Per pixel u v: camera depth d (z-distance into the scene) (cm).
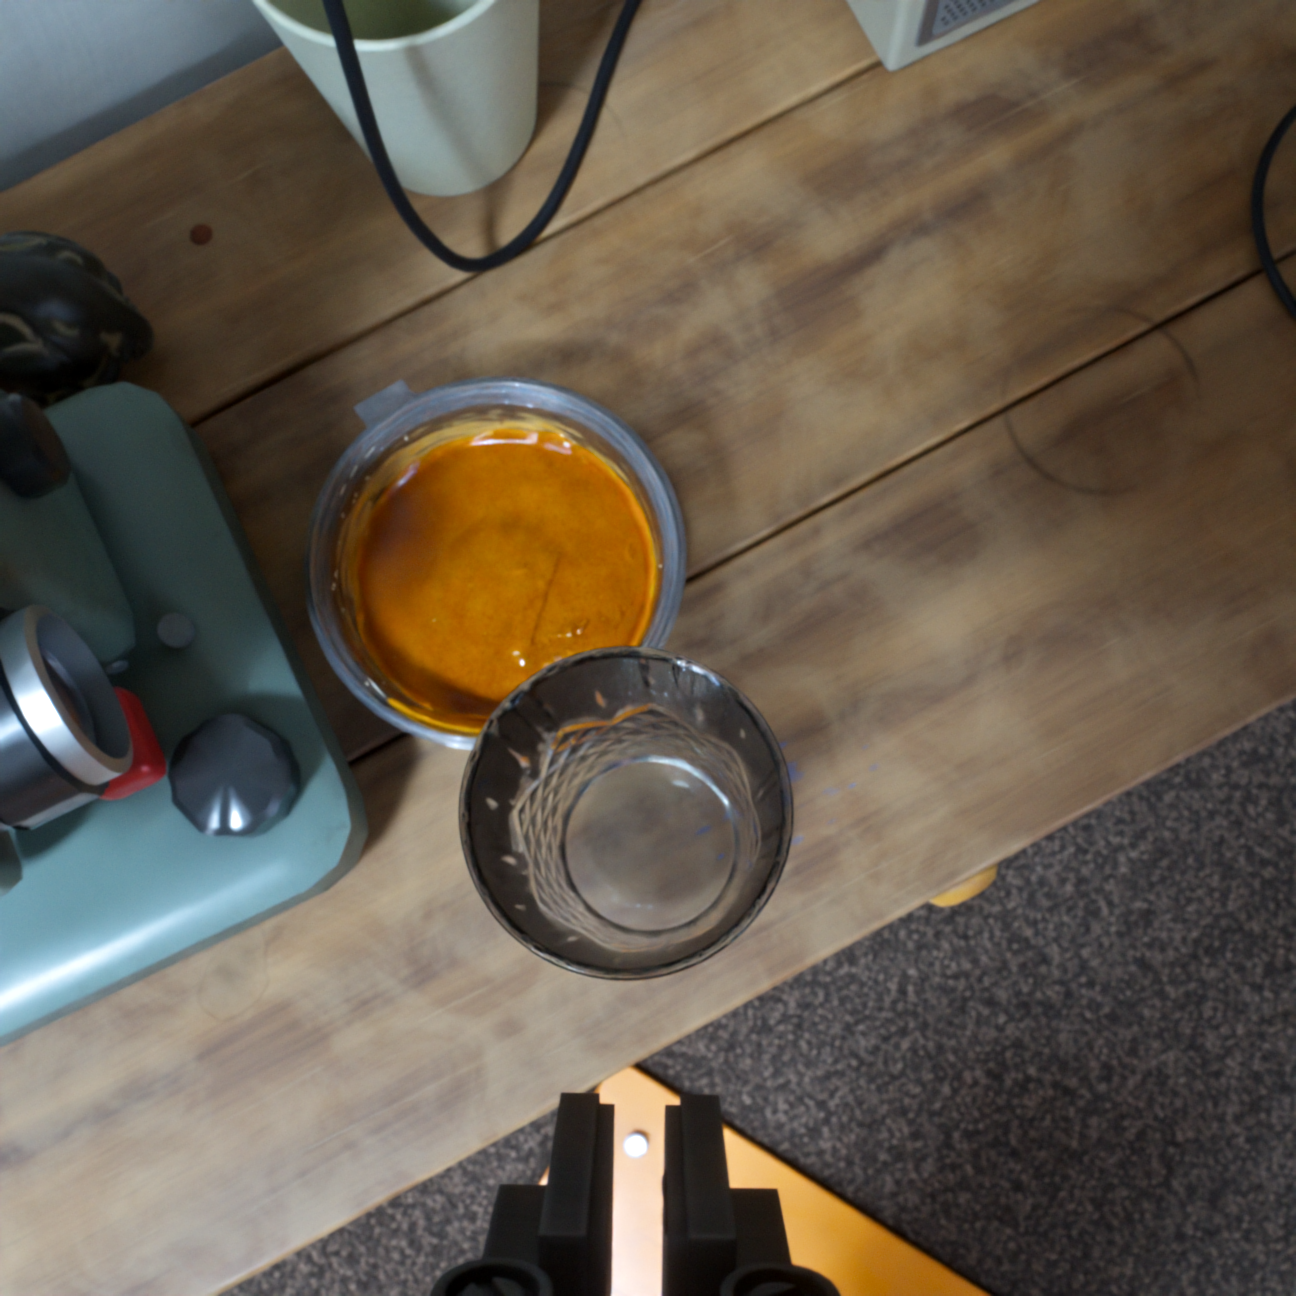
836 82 48.6
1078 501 46.0
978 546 46.0
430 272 48.0
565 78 48.8
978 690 45.3
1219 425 46.2
